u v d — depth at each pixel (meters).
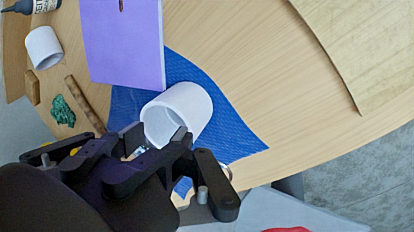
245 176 0.307
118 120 0.351
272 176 0.286
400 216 1.152
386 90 0.153
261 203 0.382
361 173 1.137
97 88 0.331
